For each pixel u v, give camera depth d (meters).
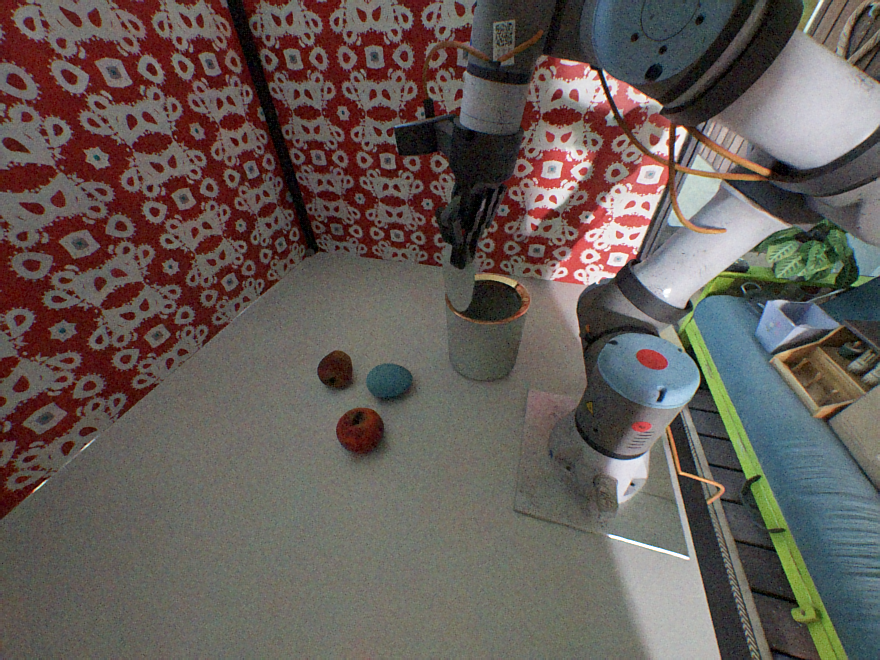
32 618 0.360
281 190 0.814
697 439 1.441
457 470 0.469
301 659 0.330
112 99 0.475
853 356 1.065
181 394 0.586
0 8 0.369
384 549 0.399
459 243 0.400
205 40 0.584
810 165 0.212
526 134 0.630
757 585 1.066
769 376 1.173
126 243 0.521
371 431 0.462
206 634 0.346
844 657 0.783
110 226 0.498
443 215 0.360
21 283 0.420
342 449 0.498
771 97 0.189
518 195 0.708
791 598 1.041
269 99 0.714
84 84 0.445
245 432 0.525
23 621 0.359
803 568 0.915
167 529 0.423
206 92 0.601
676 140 0.573
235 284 0.731
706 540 0.399
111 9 0.458
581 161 0.634
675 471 0.460
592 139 0.606
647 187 0.632
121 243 0.515
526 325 0.697
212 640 0.343
